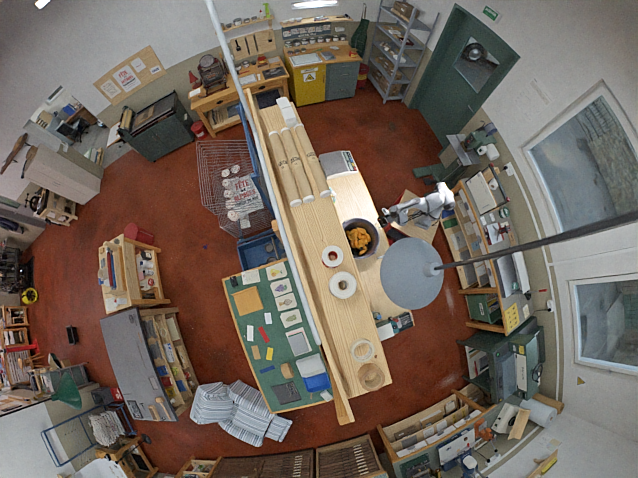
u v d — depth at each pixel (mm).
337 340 1002
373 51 2673
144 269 2536
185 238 2816
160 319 2279
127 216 2881
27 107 837
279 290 1816
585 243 1015
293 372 1694
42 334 2443
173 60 1813
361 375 897
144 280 2511
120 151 3117
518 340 1586
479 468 1252
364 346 997
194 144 3066
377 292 1825
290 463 2016
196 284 2719
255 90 2461
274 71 2329
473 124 2028
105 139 3210
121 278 1809
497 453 1264
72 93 1236
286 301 1804
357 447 2100
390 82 2677
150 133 2382
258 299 1809
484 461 1306
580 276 1111
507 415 1464
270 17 1674
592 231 164
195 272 2744
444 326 2633
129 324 1752
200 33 1612
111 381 2412
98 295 2661
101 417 1783
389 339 2618
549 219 1428
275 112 1202
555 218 1362
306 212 1096
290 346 1755
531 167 1511
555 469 614
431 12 1450
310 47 2329
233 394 2108
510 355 1677
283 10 1672
